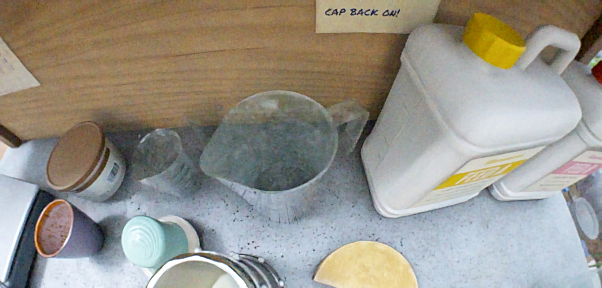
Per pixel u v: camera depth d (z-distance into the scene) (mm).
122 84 292
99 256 265
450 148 157
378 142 286
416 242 289
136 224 211
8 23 157
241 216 312
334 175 348
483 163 169
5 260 185
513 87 128
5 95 253
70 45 216
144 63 267
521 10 198
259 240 295
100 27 208
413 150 204
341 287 237
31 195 248
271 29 247
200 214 312
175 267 148
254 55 278
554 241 264
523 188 265
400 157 231
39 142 379
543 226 282
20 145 374
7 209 229
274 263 279
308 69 303
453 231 294
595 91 142
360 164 358
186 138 384
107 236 283
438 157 172
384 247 263
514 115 117
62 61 233
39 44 199
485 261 264
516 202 311
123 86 296
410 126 205
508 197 296
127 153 366
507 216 299
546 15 194
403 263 252
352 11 228
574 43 114
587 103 148
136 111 348
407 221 306
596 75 140
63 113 325
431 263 271
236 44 261
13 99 266
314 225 306
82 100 306
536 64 152
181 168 270
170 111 357
